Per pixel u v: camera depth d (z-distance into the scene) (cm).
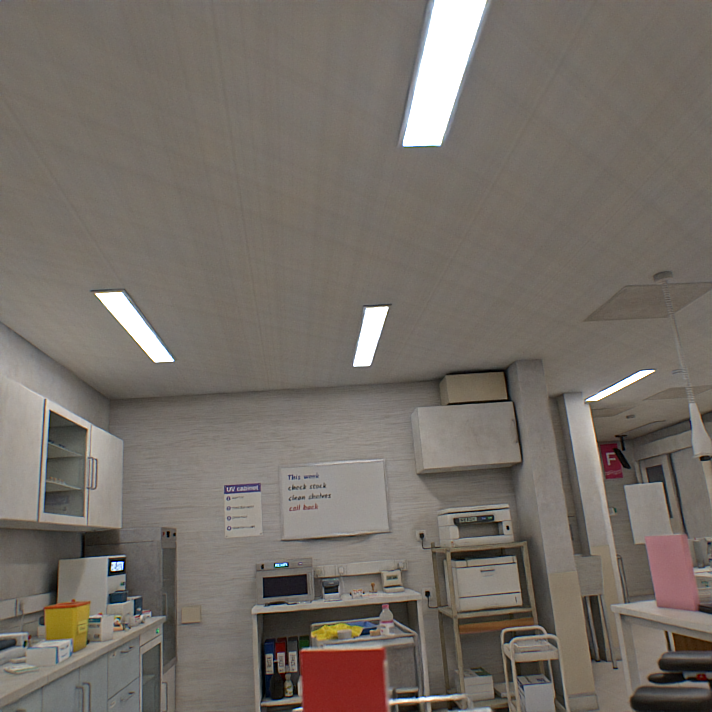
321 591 493.6
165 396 531.4
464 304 371.6
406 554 506.2
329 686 117.5
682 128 216.1
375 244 286.5
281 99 187.6
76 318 344.6
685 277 356.0
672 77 189.9
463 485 525.7
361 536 508.1
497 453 498.2
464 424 503.5
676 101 201.4
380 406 541.2
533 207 263.9
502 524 465.0
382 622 275.5
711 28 170.8
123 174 217.9
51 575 385.9
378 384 546.9
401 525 512.8
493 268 323.2
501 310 386.9
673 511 959.8
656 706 138.1
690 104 203.3
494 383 522.7
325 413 536.2
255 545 500.6
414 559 505.5
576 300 379.7
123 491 506.0
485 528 476.4
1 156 201.8
